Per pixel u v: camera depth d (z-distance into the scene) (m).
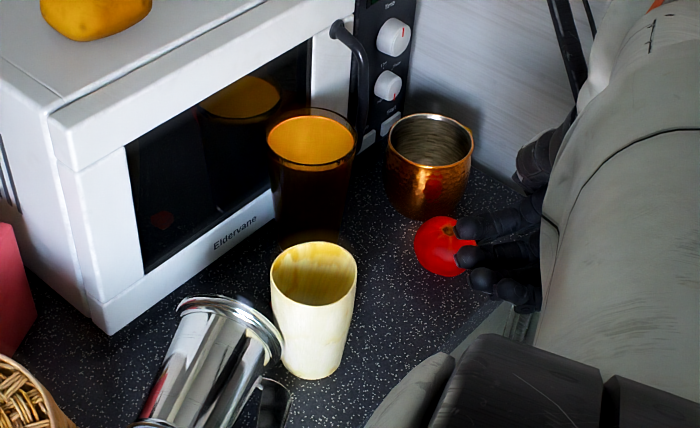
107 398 0.805
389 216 0.996
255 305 0.893
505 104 1.011
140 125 0.724
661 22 0.367
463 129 0.974
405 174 0.941
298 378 0.832
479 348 0.115
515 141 1.029
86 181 0.707
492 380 0.105
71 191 0.717
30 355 0.834
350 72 0.944
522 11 0.931
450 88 1.056
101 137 0.696
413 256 0.953
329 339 0.779
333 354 0.806
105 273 0.783
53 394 0.805
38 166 0.736
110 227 0.757
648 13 0.414
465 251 0.701
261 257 0.940
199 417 0.709
